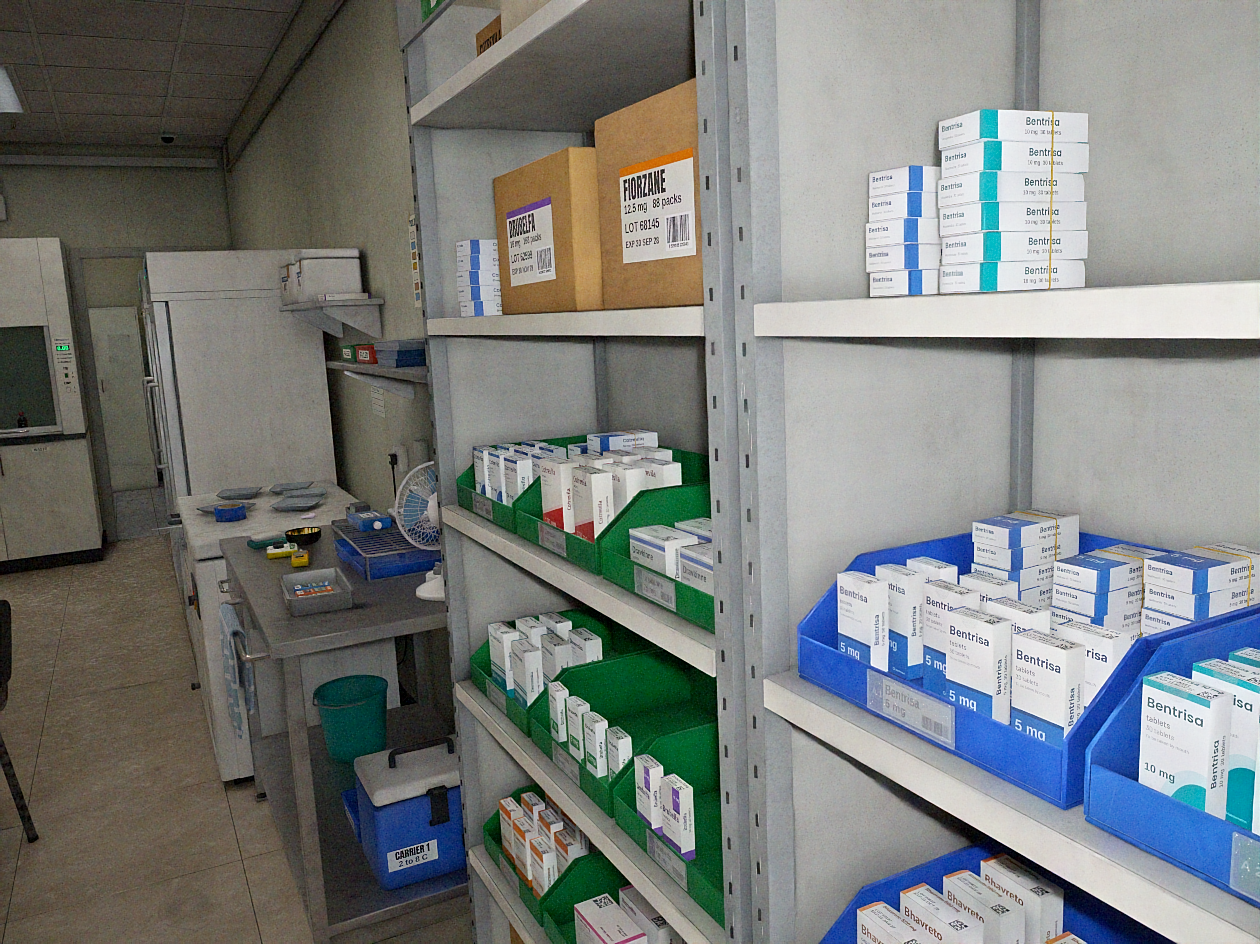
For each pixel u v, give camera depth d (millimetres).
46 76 5130
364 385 3937
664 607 1122
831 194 892
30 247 6318
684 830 1207
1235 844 543
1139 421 922
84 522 6664
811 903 988
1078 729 642
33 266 6338
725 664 968
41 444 6492
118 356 9597
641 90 1518
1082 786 651
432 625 2230
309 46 4048
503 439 1860
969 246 693
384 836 2319
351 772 2975
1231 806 614
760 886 957
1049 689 678
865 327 728
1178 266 870
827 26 868
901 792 1026
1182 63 845
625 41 1235
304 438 4305
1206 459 868
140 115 6185
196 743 3719
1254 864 534
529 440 1885
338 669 3427
